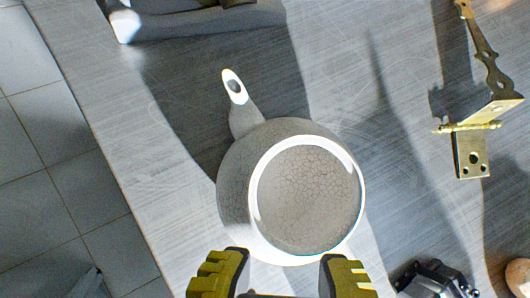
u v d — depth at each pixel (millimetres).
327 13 373
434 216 404
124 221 1045
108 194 1035
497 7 440
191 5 311
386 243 385
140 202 314
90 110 305
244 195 263
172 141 324
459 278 356
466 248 416
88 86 305
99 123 307
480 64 430
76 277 1006
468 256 416
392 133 392
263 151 266
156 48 322
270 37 354
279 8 318
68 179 1007
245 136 298
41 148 991
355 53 382
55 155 1000
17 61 983
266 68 352
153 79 321
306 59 365
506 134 438
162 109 322
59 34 300
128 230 1047
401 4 400
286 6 360
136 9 298
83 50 305
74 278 1005
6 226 965
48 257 989
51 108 1000
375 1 391
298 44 363
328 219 347
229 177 282
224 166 294
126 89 314
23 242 974
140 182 315
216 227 333
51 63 1004
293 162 349
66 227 1002
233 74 261
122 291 1038
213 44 337
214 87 336
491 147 431
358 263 171
